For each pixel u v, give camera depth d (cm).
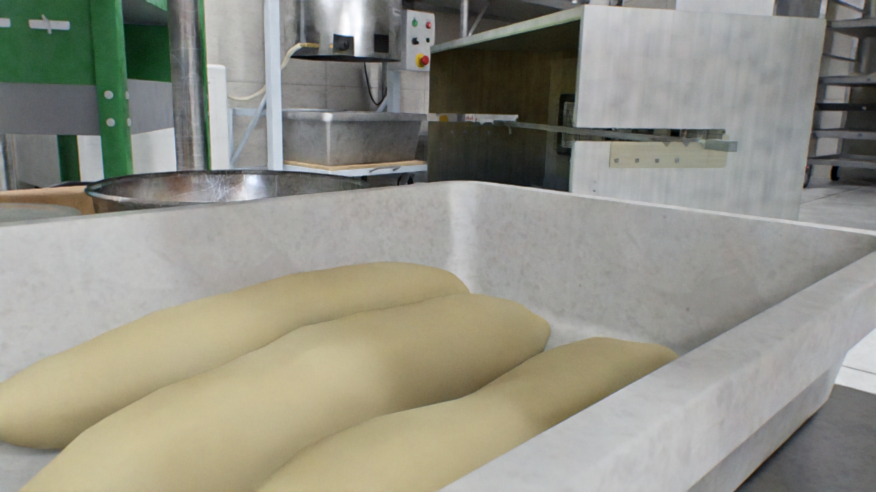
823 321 23.0
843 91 383.0
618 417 15.0
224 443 23.9
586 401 25.3
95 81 104.3
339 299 37.9
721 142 148.5
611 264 48.4
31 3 101.0
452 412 23.1
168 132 202.3
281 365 27.1
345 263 48.7
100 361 30.0
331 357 27.6
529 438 22.6
